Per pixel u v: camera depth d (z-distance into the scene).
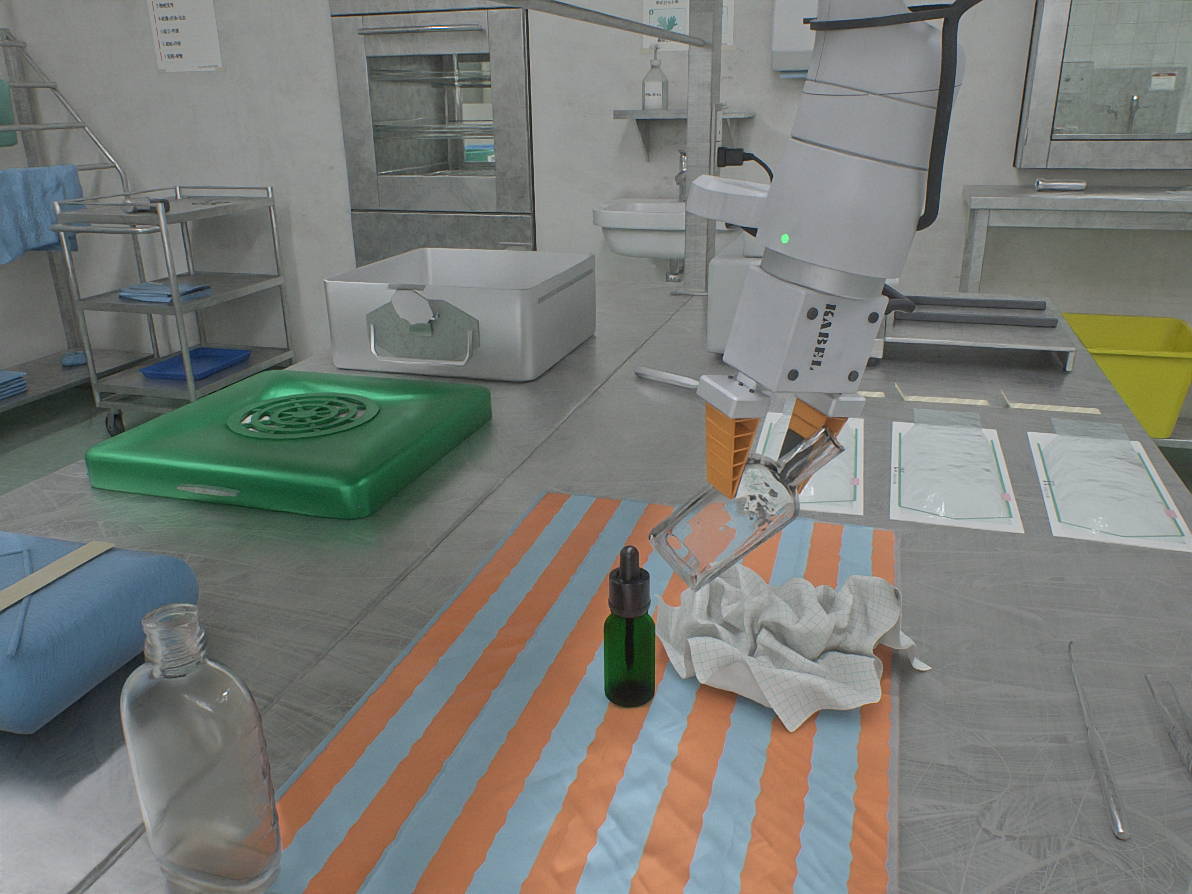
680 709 0.525
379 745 0.499
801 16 2.808
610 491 0.818
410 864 0.421
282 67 3.502
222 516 0.781
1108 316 2.883
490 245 3.473
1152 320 2.850
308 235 3.713
